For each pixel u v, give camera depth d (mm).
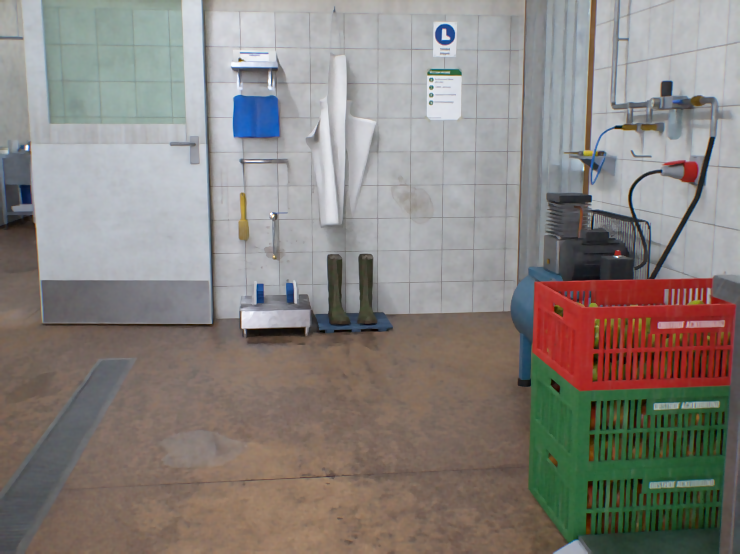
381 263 5272
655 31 3368
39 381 3893
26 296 5915
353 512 2553
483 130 5217
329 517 2520
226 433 3223
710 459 2317
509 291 5402
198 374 4009
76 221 4926
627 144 3646
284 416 3415
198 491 2703
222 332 4851
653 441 2290
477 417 3405
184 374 4009
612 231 3592
